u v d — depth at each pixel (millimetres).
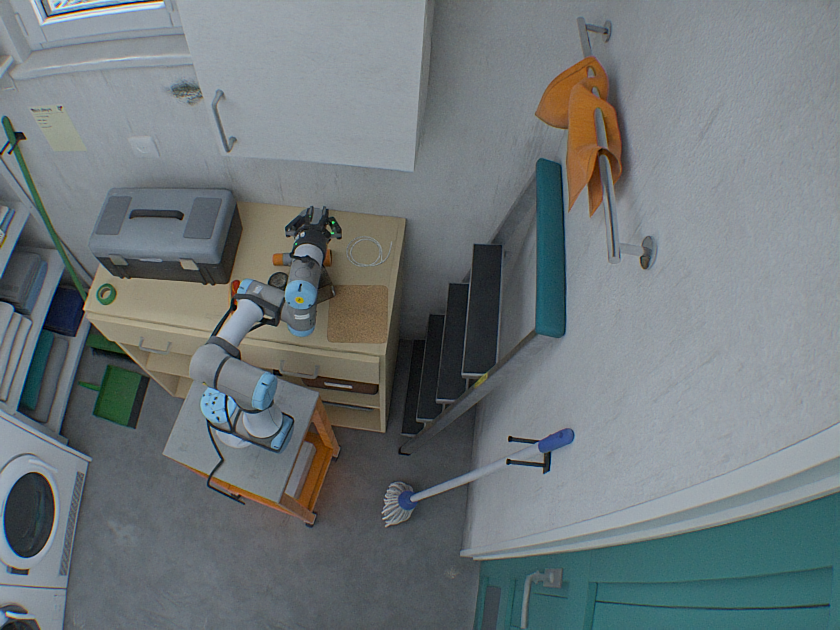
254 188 1558
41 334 2008
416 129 961
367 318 1458
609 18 858
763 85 379
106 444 2126
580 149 762
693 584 540
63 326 2155
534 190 1277
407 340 2391
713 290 476
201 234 1350
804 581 340
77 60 1081
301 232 1211
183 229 1359
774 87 361
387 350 1502
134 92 1221
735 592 446
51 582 1689
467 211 1539
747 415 384
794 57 323
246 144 1044
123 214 1377
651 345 617
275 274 1472
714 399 446
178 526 1997
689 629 511
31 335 1835
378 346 1428
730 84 442
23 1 936
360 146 1020
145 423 2181
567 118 863
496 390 1799
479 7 941
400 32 770
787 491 360
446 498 2099
